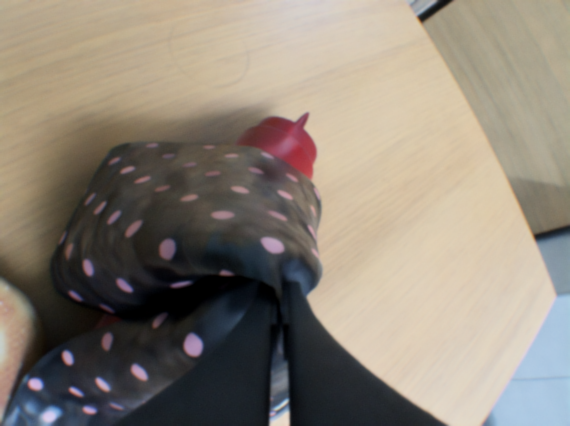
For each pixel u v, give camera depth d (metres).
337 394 0.072
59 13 0.267
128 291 0.150
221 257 0.115
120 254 0.144
